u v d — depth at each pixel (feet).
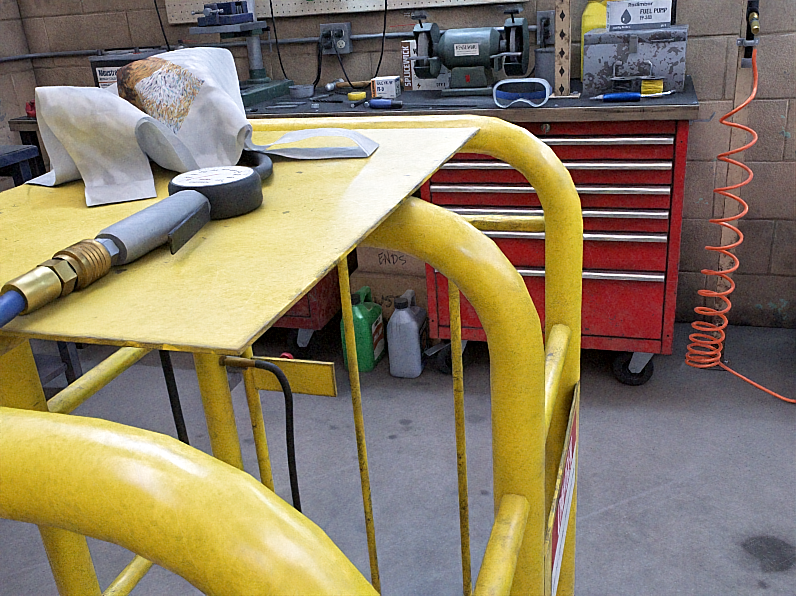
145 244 1.614
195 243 1.720
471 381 8.365
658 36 6.978
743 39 6.977
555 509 2.661
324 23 9.232
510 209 7.415
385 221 2.035
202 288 1.451
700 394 7.778
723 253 7.795
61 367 8.498
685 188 8.730
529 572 2.360
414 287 8.938
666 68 7.058
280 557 0.956
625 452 6.944
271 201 2.017
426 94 8.174
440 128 2.830
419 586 5.585
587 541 5.899
